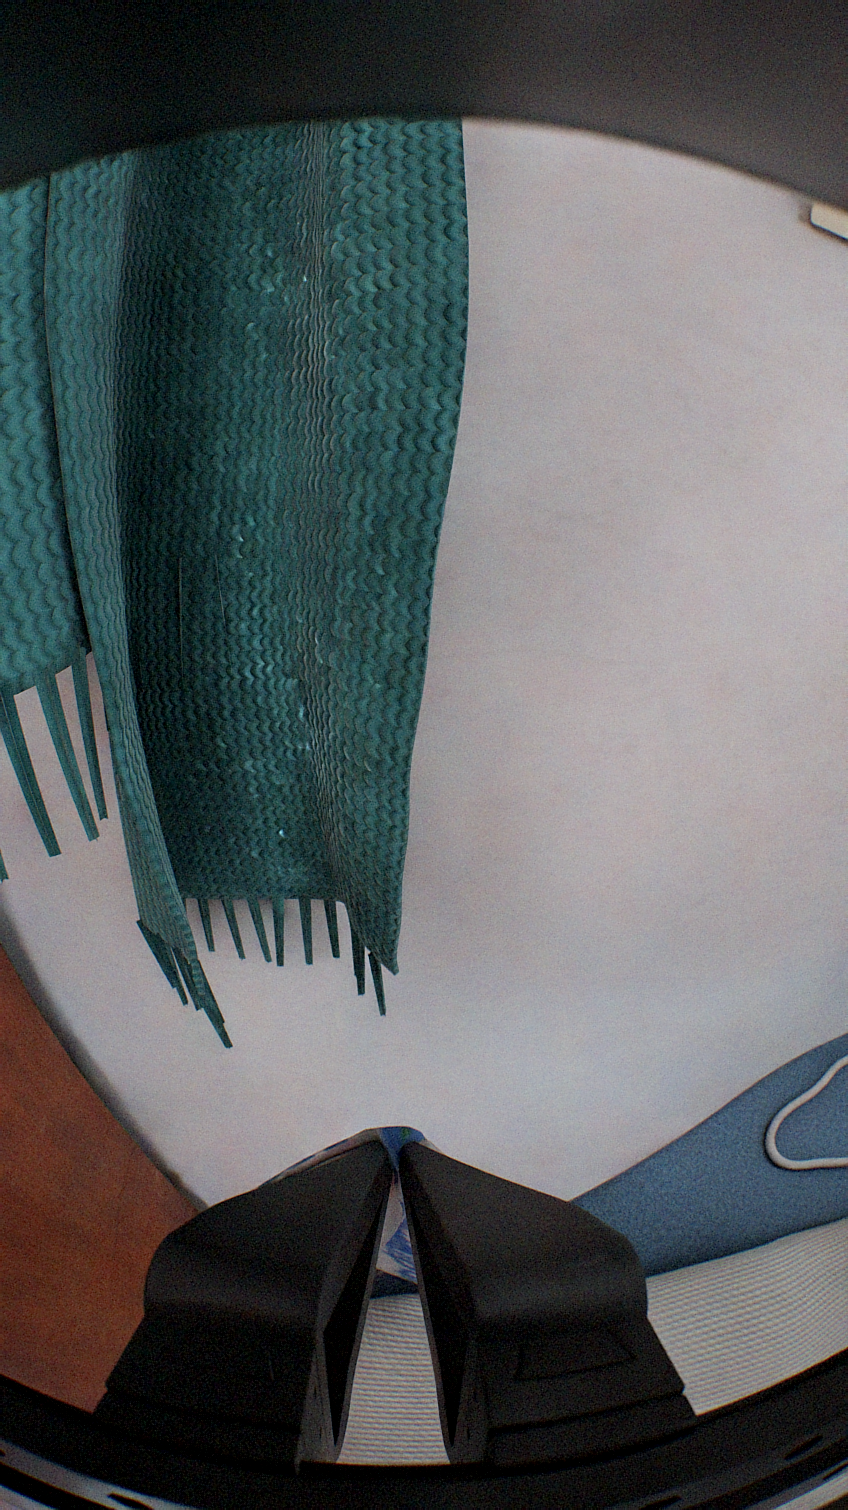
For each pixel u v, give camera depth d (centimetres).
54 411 9.6
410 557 14.0
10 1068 20.6
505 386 17.4
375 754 16.4
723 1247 13.4
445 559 19.3
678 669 21.1
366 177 10.6
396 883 17.3
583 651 20.7
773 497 18.7
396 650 15.3
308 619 17.4
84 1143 24.9
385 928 18.6
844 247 14.7
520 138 14.0
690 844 24.3
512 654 20.6
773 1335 7.0
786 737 22.5
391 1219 8.8
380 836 17.2
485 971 26.5
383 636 15.3
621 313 16.4
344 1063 29.4
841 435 17.8
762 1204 15.0
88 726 12.3
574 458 18.2
